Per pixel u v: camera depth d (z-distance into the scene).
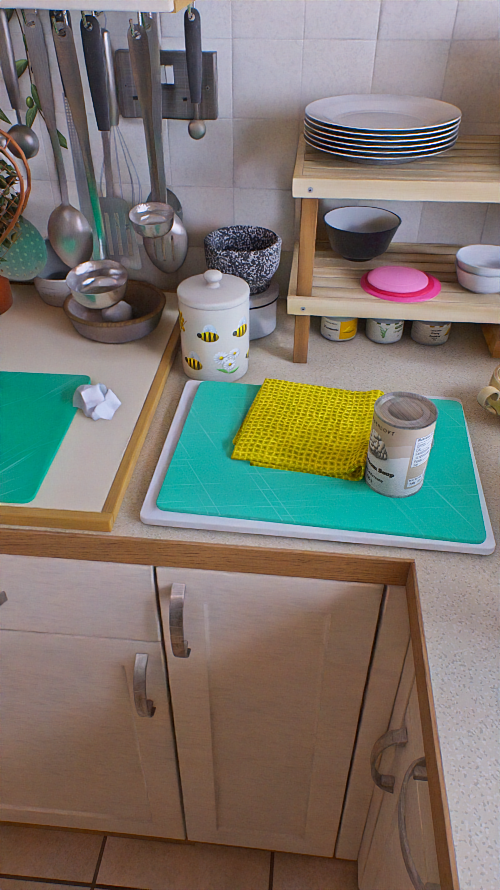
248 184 1.078
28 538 0.741
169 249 0.957
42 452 0.807
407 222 1.089
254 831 1.151
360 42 0.945
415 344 1.061
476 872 0.476
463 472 0.784
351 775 0.992
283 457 0.794
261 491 0.757
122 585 0.775
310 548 0.715
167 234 0.944
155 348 1.016
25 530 0.737
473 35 0.927
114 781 1.093
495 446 0.855
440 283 0.971
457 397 0.943
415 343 1.064
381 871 0.933
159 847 1.324
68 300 1.045
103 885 1.276
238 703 0.914
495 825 0.500
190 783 1.060
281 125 1.020
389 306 0.930
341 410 0.863
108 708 0.956
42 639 0.858
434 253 1.066
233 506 0.738
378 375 0.989
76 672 0.907
